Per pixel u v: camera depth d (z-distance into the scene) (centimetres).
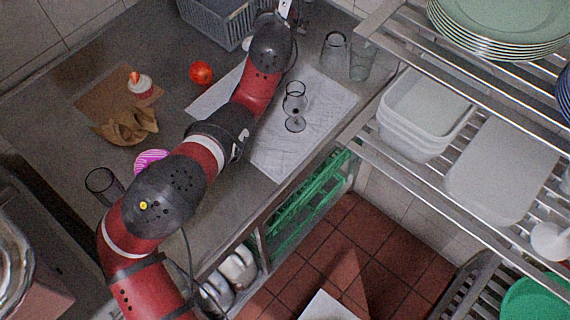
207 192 107.7
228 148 79.3
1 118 110.7
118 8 123.2
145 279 73.1
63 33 114.5
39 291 50.4
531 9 66.2
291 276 182.4
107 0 118.9
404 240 188.4
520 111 103.9
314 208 184.1
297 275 182.5
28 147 115.8
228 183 108.7
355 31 70.1
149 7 126.3
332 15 124.2
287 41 92.3
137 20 125.8
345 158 164.5
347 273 182.3
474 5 67.0
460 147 97.9
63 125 118.9
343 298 177.4
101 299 107.5
